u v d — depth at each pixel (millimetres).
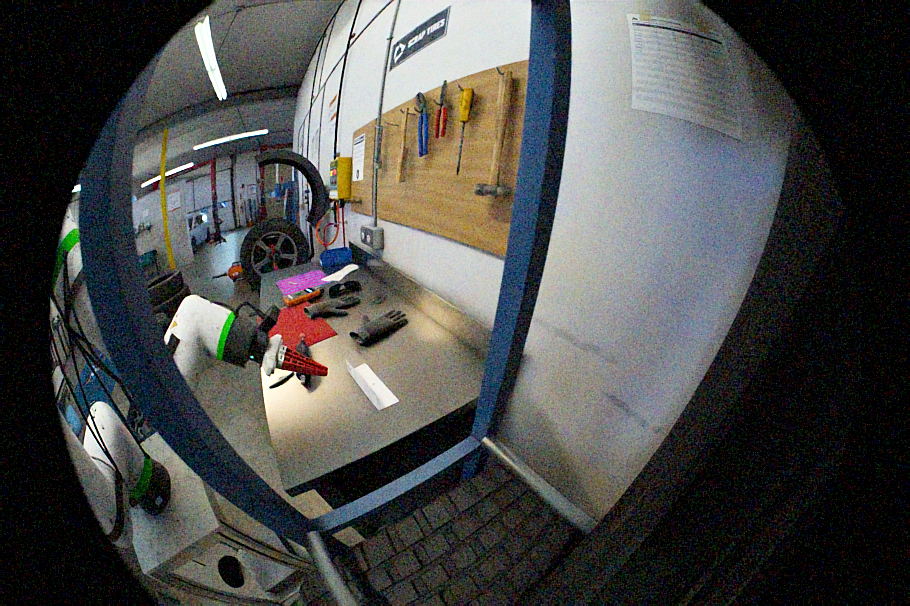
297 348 598
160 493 172
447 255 793
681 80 143
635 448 440
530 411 691
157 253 3344
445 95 515
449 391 612
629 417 445
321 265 1332
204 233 6427
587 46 228
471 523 336
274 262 1859
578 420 561
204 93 1468
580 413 552
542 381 627
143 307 70
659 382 379
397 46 612
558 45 133
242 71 1582
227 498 138
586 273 457
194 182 6526
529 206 249
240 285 3168
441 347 767
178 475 248
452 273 800
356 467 431
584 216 420
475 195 607
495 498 400
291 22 925
